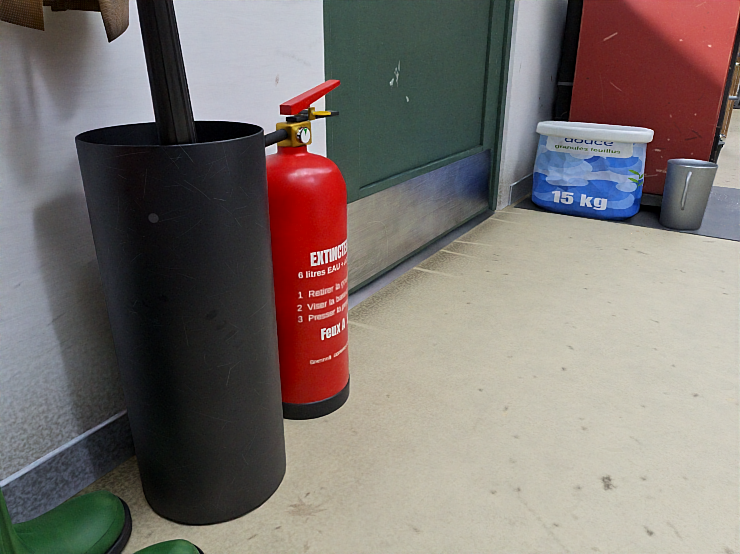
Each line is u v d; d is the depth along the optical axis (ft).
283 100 3.191
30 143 2.060
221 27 2.704
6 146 1.990
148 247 1.873
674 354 3.696
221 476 2.277
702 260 5.350
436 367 3.539
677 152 6.432
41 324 2.241
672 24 6.050
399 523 2.375
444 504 2.475
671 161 6.310
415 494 2.531
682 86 6.192
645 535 2.312
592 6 6.397
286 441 2.867
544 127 6.580
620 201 6.372
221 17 2.691
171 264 1.899
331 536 2.309
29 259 2.146
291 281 2.725
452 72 5.289
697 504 2.469
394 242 4.898
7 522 1.466
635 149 6.163
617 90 6.549
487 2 5.650
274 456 2.467
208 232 1.905
